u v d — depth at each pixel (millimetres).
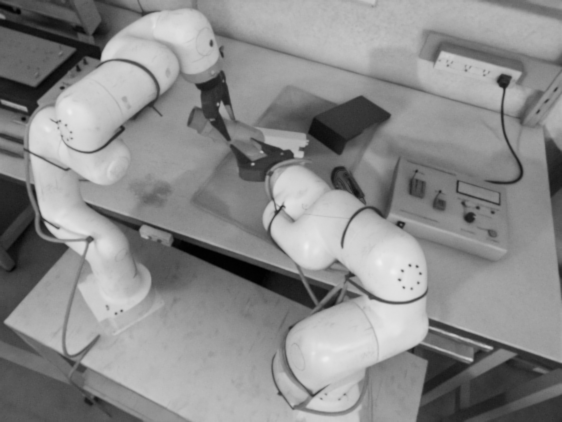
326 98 1251
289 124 1161
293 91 1249
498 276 937
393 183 1024
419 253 471
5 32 1178
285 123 1162
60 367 1175
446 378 1208
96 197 960
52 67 1108
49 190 729
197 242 931
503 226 957
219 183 1013
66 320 700
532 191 1104
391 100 1275
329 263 581
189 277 1021
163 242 944
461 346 1017
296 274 900
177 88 1213
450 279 921
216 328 953
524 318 882
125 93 581
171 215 950
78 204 785
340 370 472
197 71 702
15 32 1182
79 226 753
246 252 912
